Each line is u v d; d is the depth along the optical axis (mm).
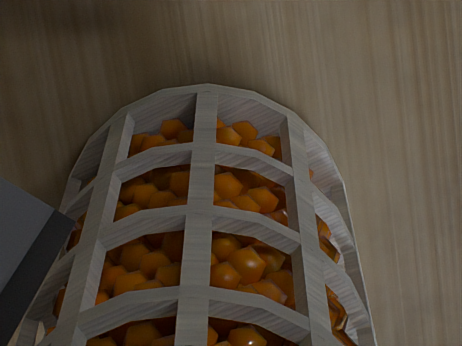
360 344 114
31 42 147
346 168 152
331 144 151
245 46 147
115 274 112
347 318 135
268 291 108
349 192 153
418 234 155
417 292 158
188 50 148
